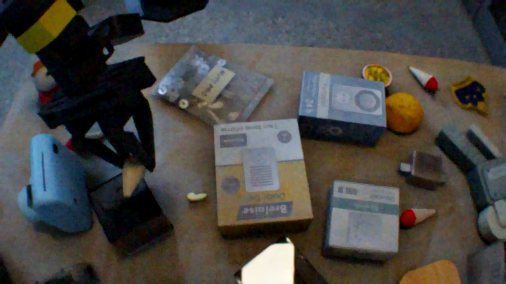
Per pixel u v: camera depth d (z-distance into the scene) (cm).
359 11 183.4
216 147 49.5
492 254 37.8
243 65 64.0
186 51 66.3
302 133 55.3
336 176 52.5
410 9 184.7
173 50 66.6
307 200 45.1
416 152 50.6
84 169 54.5
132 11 71.8
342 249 42.7
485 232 44.3
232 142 49.8
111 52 35.4
